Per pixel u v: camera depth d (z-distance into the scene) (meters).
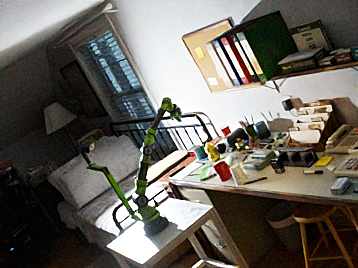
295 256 3.266
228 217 3.319
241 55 2.690
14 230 5.343
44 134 7.261
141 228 3.239
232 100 3.557
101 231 4.071
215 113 3.843
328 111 2.742
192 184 3.276
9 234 5.299
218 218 3.011
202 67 3.593
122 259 3.262
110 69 5.265
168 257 3.965
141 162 3.043
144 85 4.493
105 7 4.026
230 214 3.327
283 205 3.425
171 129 4.604
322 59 2.341
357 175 2.196
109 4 3.977
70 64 5.698
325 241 3.100
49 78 6.658
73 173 4.833
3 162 6.152
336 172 2.302
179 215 3.123
